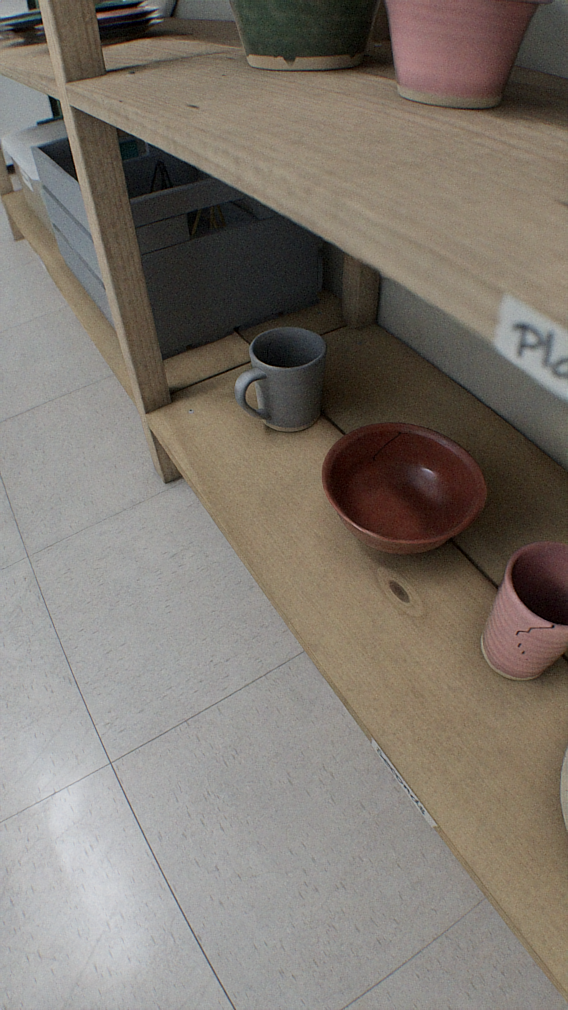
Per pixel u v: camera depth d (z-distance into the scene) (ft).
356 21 1.092
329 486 1.659
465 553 1.750
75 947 1.379
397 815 1.627
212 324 2.456
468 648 1.533
